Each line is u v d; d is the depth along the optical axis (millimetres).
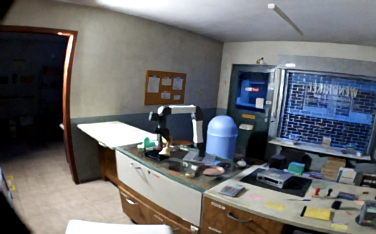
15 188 1502
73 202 1764
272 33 3230
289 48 3643
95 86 2357
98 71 2354
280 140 3779
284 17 2230
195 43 3724
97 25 2175
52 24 1668
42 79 3899
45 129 3863
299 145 3478
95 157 2453
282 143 3570
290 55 3381
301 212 879
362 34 2333
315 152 3464
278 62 3509
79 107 2209
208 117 4410
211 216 1086
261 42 3939
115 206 1944
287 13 2180
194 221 1190
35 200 1488
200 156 1634
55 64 4136
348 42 2923
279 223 856
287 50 3668
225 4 2120
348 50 3046
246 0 1944
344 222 751
